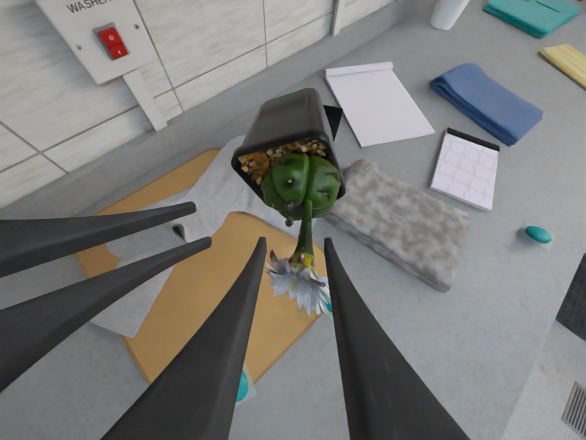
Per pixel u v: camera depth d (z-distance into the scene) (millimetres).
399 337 342
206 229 389
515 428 1041
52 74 281
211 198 412
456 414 307
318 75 587
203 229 388
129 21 283
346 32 573
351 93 555
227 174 435
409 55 647
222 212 402
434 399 60
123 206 401
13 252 116
